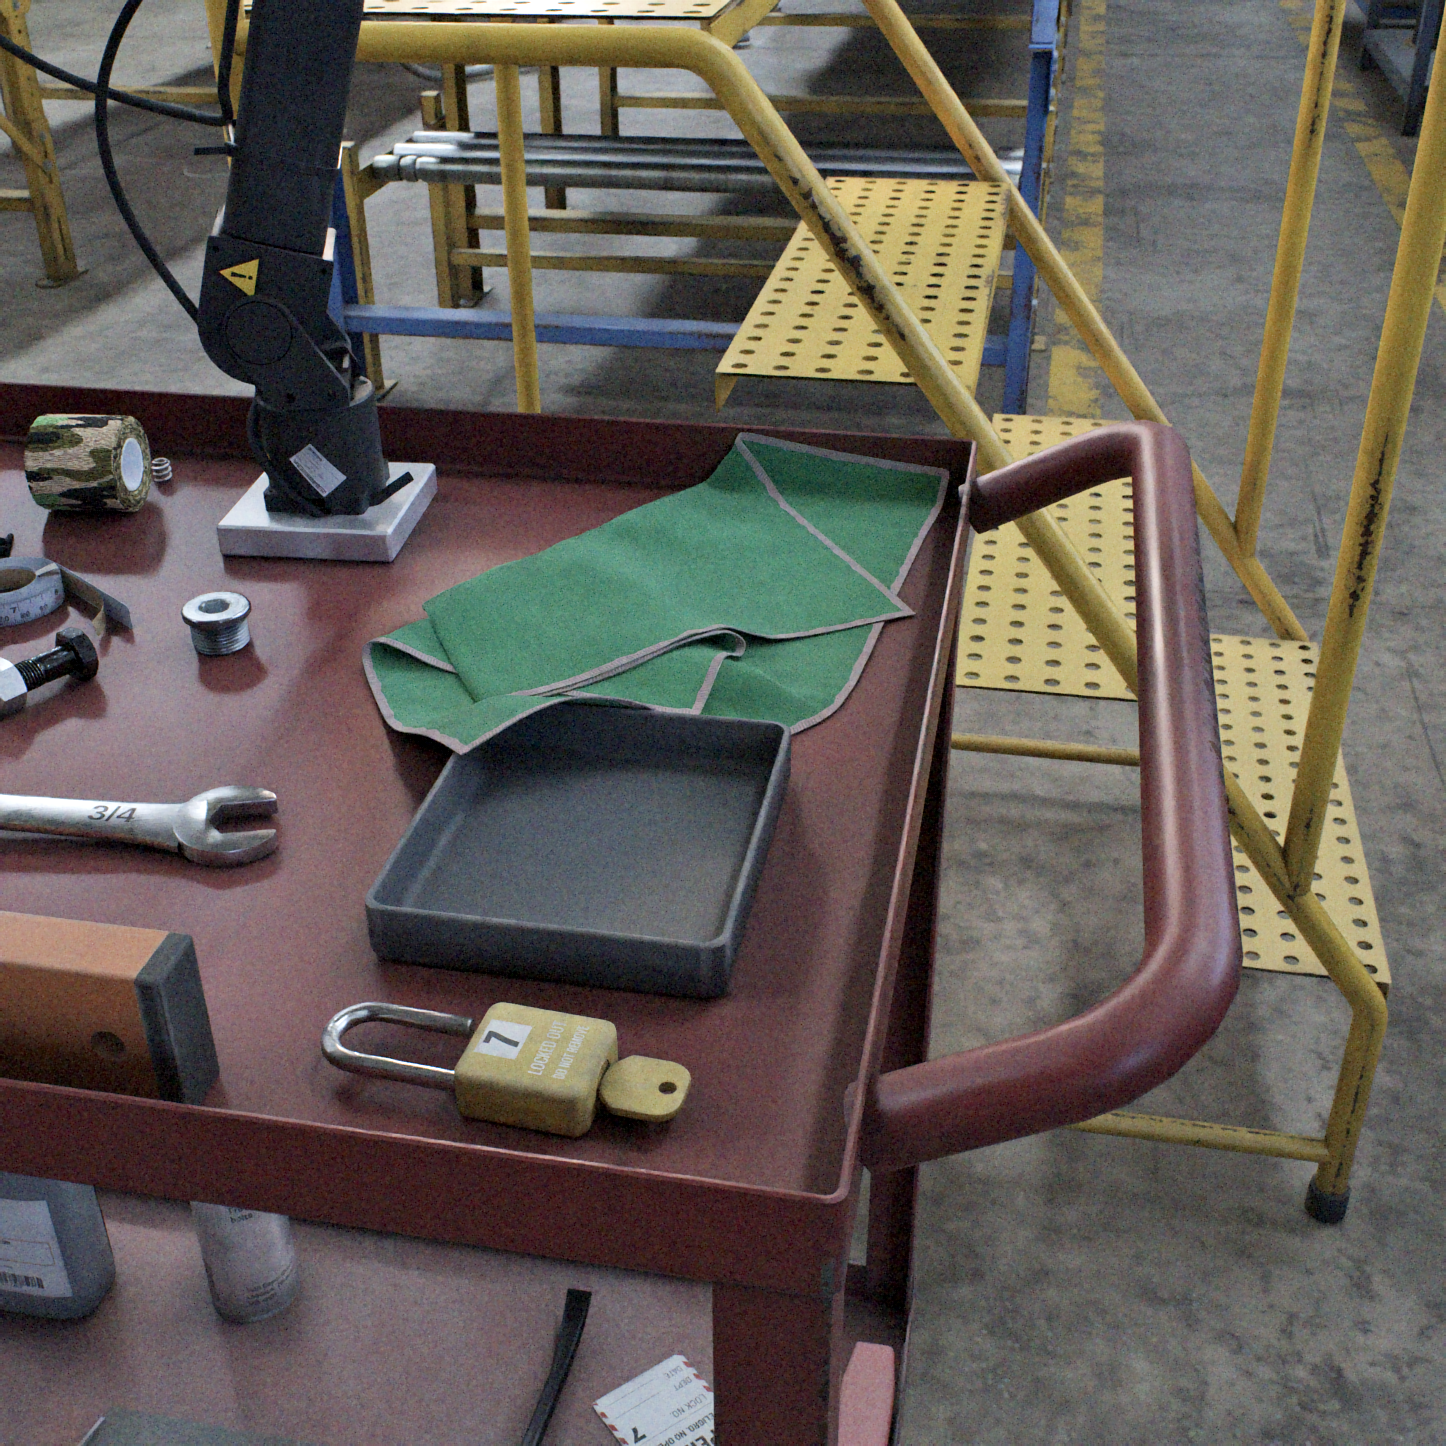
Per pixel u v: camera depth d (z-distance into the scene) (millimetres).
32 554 912
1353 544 1230
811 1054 567
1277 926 1506
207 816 677
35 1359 1252
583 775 710
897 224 1637
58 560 905
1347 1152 1505
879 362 1302
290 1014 588
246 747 740
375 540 888
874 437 942
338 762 728
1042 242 1794
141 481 963
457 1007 590
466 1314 1280
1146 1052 472
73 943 531
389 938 604
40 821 673
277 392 856
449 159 3255
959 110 1747
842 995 592
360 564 895
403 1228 505
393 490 915
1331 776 1330
